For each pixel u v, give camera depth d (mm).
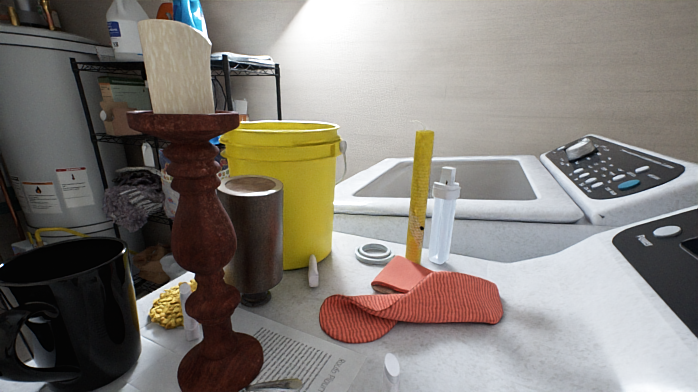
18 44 1445
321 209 466
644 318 285
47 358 251
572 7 1075
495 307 384
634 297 310
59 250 288
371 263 499
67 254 292
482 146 1309
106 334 265
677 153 1087
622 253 373
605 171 677
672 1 988
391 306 353
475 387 288
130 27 1329
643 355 258
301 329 355
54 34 1508
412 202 464
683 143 1074
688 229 357
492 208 606
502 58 1191
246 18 1536
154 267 1790
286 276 459
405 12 1268
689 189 487
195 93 212
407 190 1157
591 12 1061
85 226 1761
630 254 365
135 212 1586
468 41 1216
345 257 518
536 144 1233
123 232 1923
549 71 1149
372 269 484
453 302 370
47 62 1511
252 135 400
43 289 229
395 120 1413
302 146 406
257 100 1651
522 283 434
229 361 287
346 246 556
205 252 240
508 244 601
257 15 1510
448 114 1322
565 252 455
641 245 370
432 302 367
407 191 1153
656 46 1029
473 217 618
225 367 283
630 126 1111
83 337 253
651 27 1021
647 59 1045
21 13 1564
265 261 352
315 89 1512
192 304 265
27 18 1567
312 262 448
